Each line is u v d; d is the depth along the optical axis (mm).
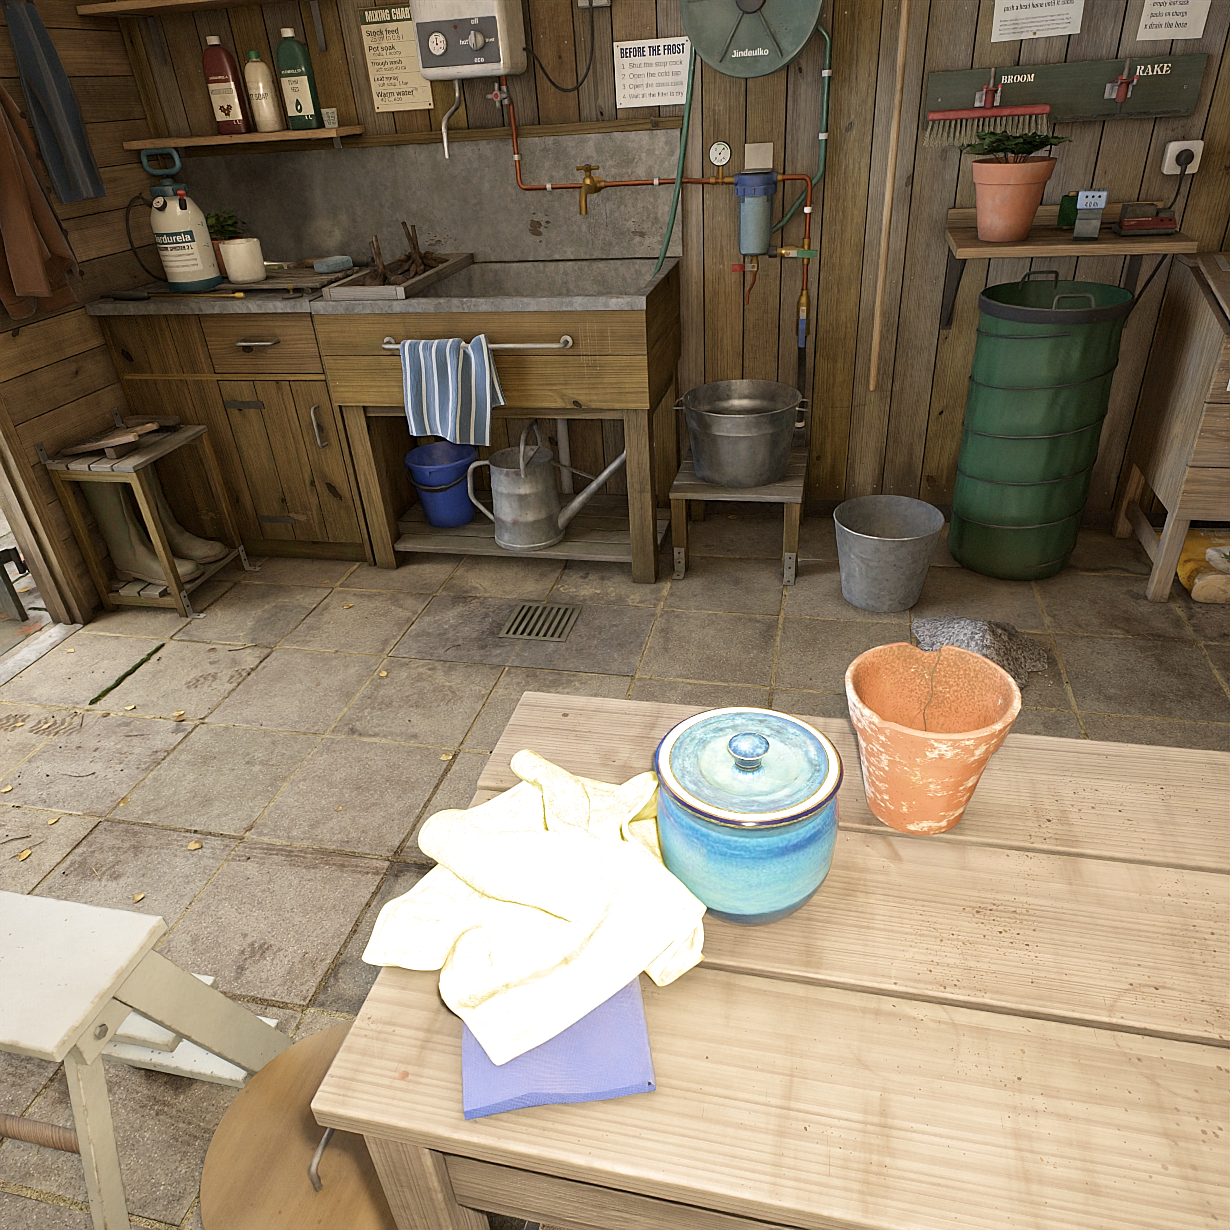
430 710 2274
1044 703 2143
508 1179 580
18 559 2690
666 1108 545
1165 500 2416
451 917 637
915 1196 494
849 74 2425
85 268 2686
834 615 2544
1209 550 2549
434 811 1952
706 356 2906
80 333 2682
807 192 2523
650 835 696
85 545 2707
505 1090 544
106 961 964
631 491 2619
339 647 2562
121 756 2189
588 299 2336
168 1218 1267
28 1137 1003
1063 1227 476
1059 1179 497
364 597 2812
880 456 2946
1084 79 2301
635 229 2736
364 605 2767
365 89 2721
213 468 2838
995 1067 554
